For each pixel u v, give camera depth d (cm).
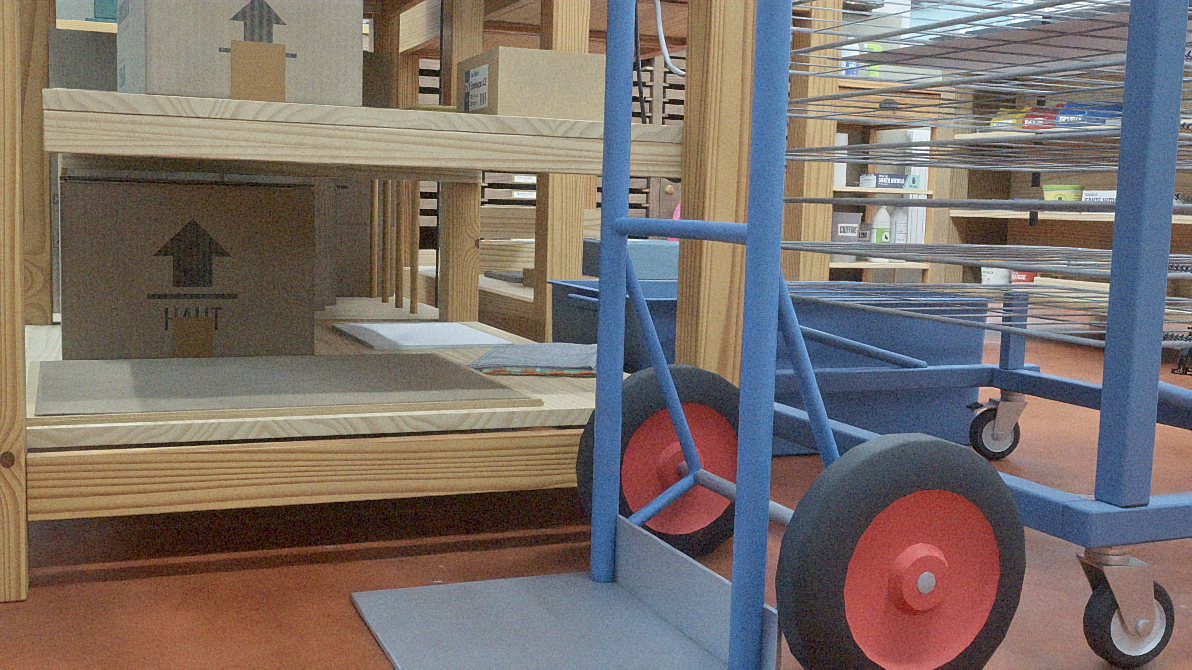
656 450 120.6
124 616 103.4
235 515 137.0
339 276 265.4
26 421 109.6
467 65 139.2
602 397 112.7
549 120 126.0
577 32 206.5
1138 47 91.8
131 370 142.0
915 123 168.2
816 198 135.7
